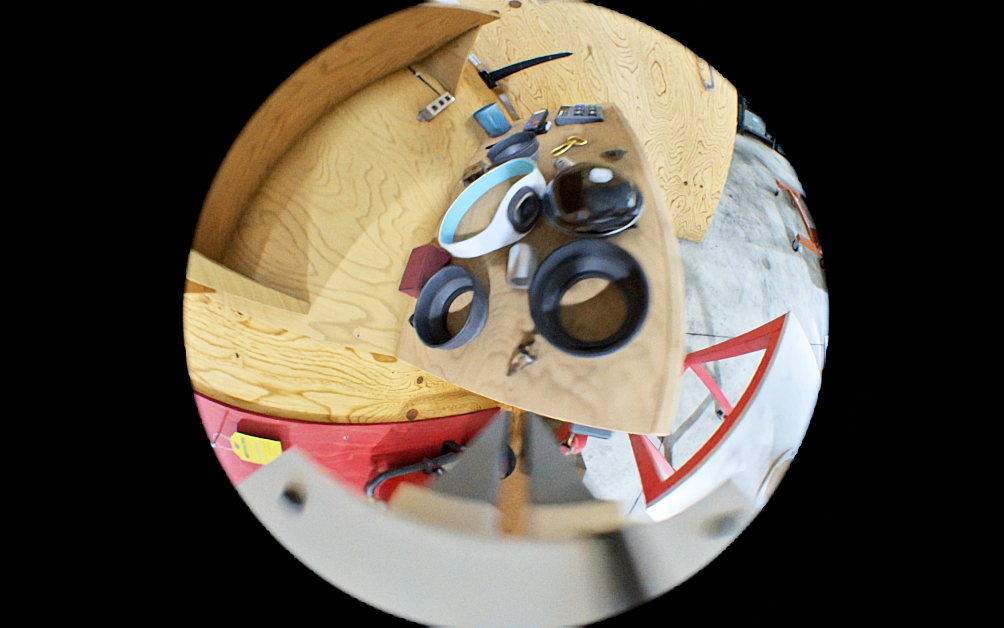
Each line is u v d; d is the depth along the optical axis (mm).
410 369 370
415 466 272
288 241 145
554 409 177
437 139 326
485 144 432
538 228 249
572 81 343
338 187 191
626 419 141
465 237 317
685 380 699
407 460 334
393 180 273
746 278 567
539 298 192
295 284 166
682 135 323
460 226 335
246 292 67
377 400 301
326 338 215
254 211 80
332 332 224
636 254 177
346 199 210
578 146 263
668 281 154
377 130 205
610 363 165
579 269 193
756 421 86
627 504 598
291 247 151
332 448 196
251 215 77
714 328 667
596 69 249
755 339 175
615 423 145
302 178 132
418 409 386
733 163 567
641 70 164
